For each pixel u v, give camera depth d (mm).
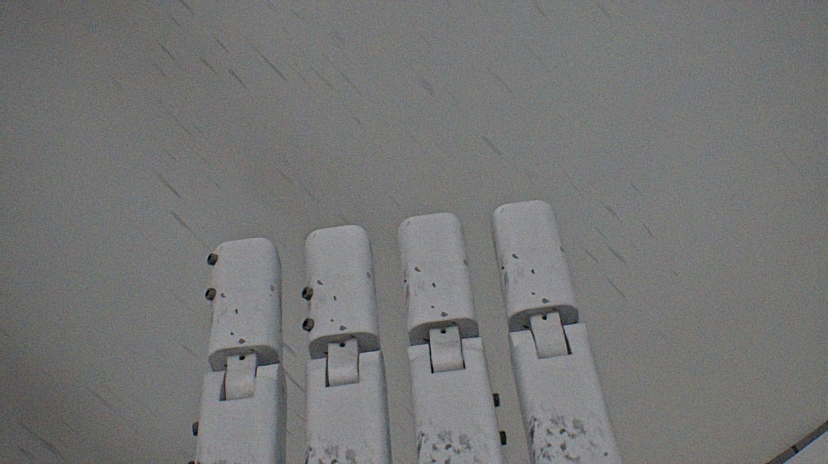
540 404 187
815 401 513
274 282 218
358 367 202
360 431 187
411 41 443
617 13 447
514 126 457
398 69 447
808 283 495
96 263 475
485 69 448
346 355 204
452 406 189
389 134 458
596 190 469
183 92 453
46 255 471
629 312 493
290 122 455
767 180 478
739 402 512
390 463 188
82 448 511
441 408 189
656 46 454
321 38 442
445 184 467
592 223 475
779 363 505
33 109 453
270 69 446
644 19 450
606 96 456
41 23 442
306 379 199
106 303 481
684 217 477
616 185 469
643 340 498
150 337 488
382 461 182
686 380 507
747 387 509
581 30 447
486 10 440
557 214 473
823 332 503
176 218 475
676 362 503
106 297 480
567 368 193
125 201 470
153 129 461
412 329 206
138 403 496
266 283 216
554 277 209
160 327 488
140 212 472
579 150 462
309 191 470
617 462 176
